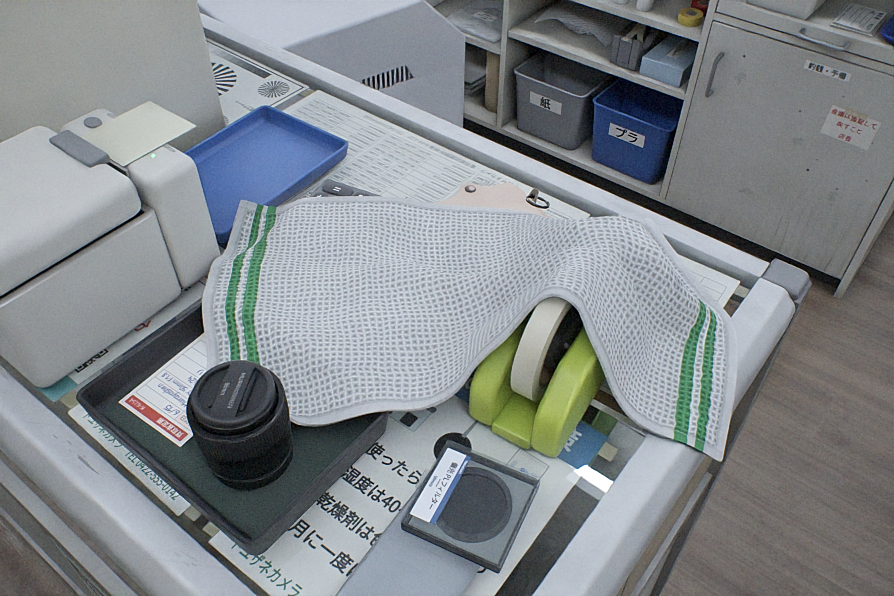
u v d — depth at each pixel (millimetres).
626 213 817
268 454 557
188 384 651
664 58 1993
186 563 544
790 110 1811
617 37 2012
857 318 1968
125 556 560
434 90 1869
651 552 822
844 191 1841
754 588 1473
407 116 946
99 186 614
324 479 566
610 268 622
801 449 1692
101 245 626
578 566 544
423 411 650
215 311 678
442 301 686
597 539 558
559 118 2288
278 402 551
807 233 1966
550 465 613
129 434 616
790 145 1860
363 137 932
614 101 2288
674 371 663
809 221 1943
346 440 613
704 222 2189
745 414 868
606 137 2220
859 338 1920
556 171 869
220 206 818
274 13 1638
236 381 549
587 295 575
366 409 602
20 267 575
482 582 546
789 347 1898
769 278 749
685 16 1874
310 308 687
